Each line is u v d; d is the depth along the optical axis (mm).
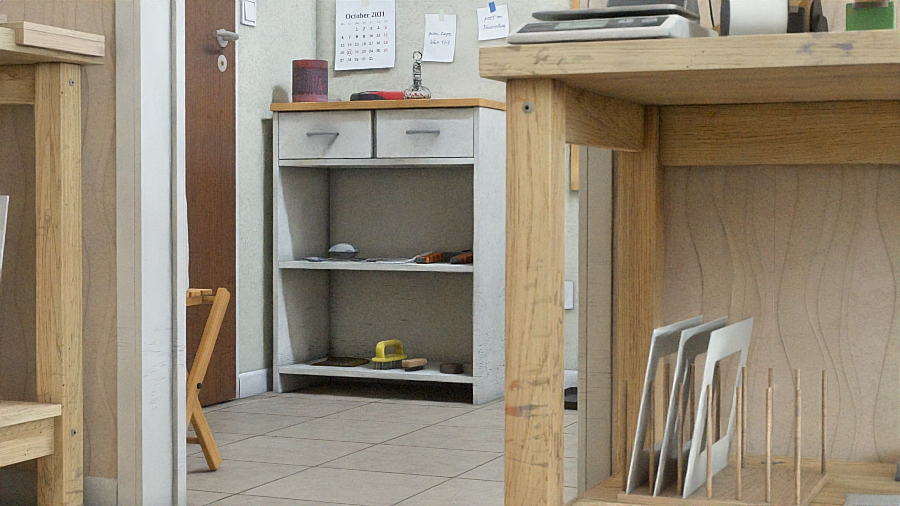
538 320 1731
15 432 2483
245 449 3408
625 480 1839
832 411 2172
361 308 4685
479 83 4533
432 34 4586
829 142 2094
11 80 2618
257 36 4397
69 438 2592
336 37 4711
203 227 4081
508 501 1753
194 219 4037
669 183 2256
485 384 4222
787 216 2189
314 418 3906
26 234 2727
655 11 1714
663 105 2187
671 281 2260
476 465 3205
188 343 4018
